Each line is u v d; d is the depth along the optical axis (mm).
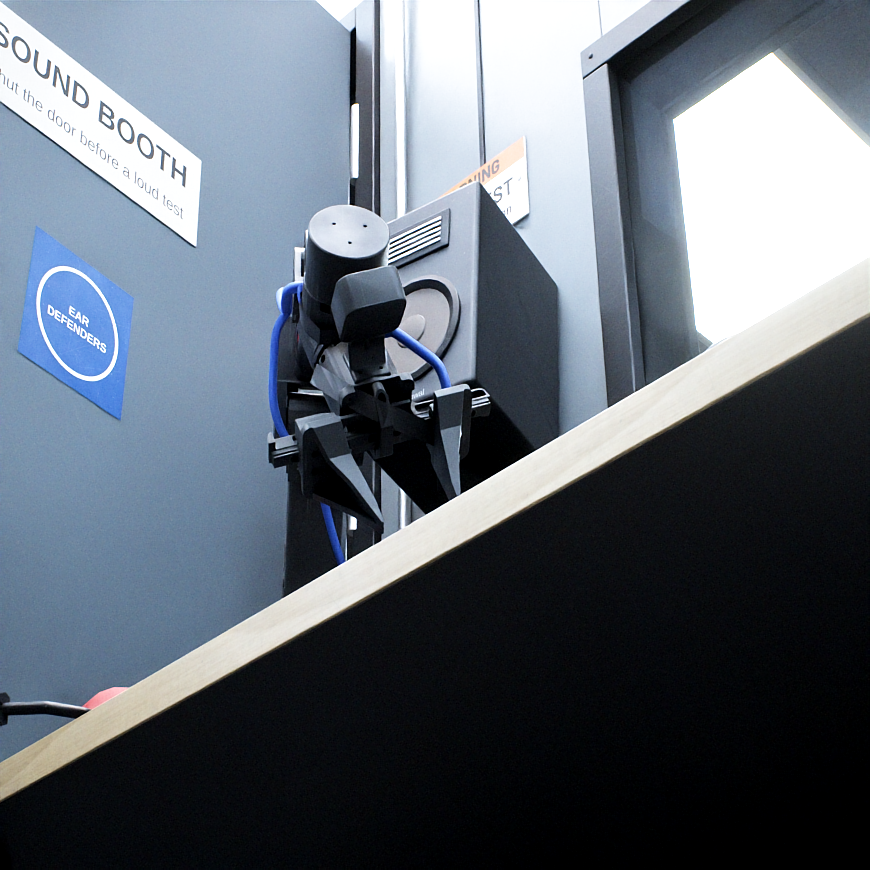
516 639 1161
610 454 988
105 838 1425
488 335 1861
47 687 1708
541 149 2191
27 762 1343
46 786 1337
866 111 3252
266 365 2168
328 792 1359
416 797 1372
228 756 1299
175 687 1228
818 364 921
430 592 1106
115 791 1347
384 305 1224
